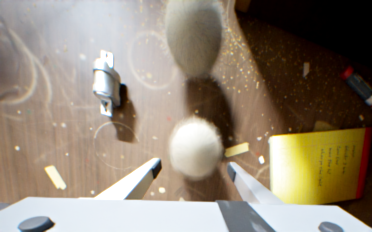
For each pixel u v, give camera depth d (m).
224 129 0.230
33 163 0.201
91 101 0.195
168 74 0.202
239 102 0.225
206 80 0.211
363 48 0.218
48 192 0.212
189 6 0.135
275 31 0.211
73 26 0.176
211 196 0.252
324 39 0.214
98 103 0.197
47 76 0.183
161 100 0.208
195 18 0.142
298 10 0.188
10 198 0.206
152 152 0.222
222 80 0.214
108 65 0.169
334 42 0.216
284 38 0.215
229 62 0.210
